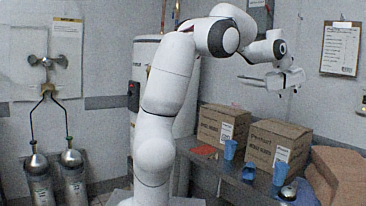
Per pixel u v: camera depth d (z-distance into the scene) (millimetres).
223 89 1794
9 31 1278
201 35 543
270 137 988
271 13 1347
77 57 1637
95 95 1820
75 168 1556
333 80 1101
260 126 1053
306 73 1234
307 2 1174
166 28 2143
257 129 1049
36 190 1382
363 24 927
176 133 1632
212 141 1315
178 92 535
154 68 534
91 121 1839
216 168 1037
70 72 1624
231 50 535
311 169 915
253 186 880
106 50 1803
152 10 2000
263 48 824
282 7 1316
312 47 1187
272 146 979
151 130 516
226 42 516
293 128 1011
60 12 1489
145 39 1507
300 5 1212
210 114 1314
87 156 1867
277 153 957
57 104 1621
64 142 1709
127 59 1948
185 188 1850
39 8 1380
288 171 934
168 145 489
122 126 2048
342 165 734
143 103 580
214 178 1926
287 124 1092
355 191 605
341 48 1019
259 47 839
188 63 530
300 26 1233
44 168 1423
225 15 587
